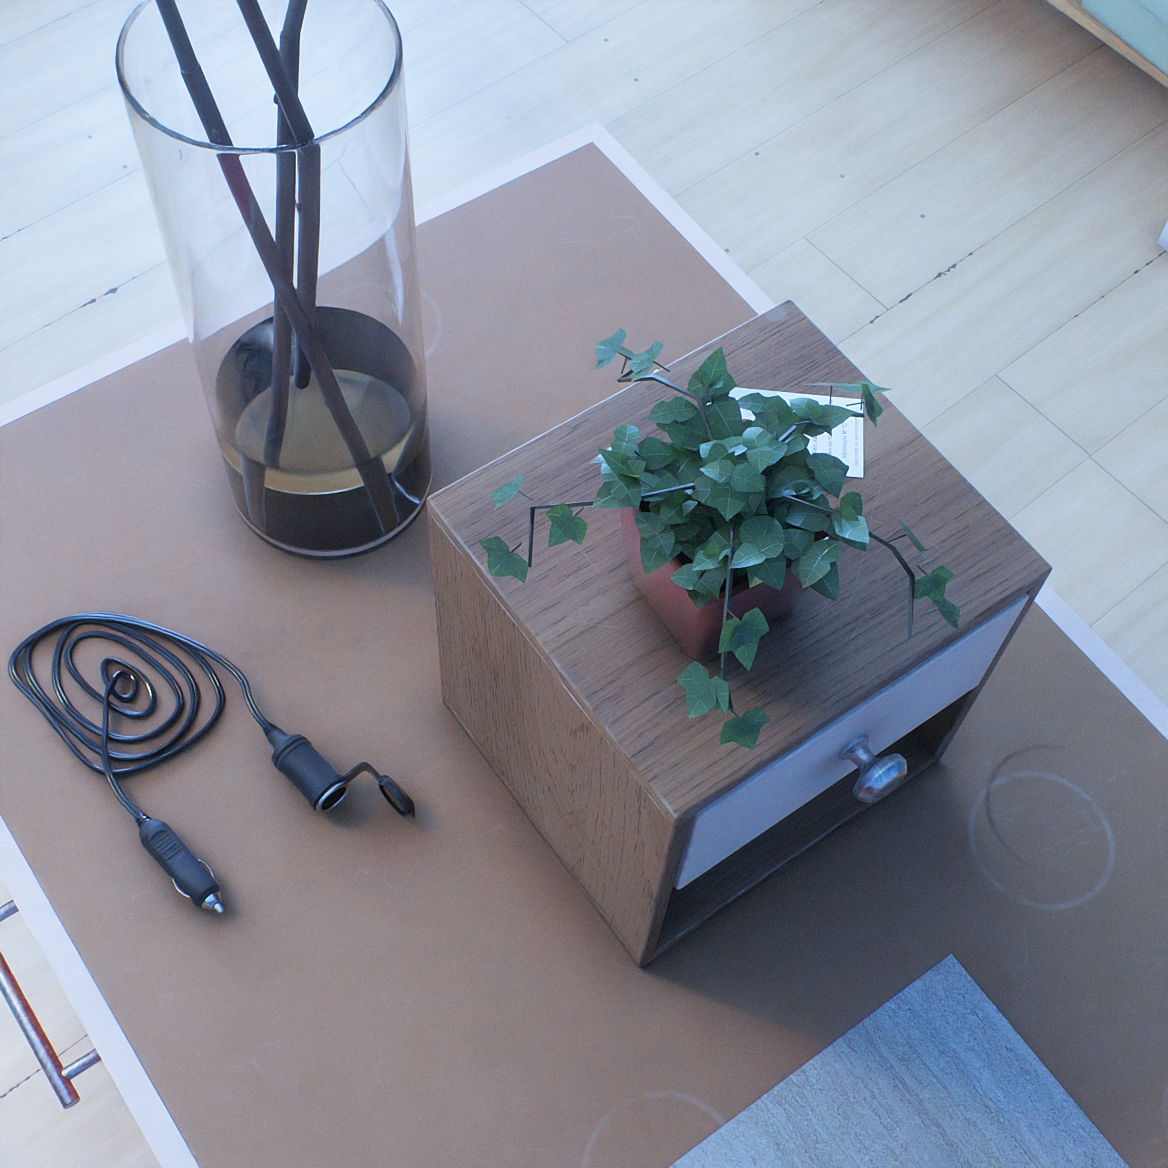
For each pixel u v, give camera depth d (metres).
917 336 2.425
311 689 1.083
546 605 0.831
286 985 0.980
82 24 2.694
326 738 1.065
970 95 2.698
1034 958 1.008
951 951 1.008
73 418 1.188
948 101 2.688
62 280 2.410
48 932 0.990
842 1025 0.982
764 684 0.813
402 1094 0.949
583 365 1.234
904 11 2.798
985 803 1.061
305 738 1.042
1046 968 1.005
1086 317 2.458
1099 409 2.369
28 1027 1.070
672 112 2.647
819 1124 0.950
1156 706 1.103
